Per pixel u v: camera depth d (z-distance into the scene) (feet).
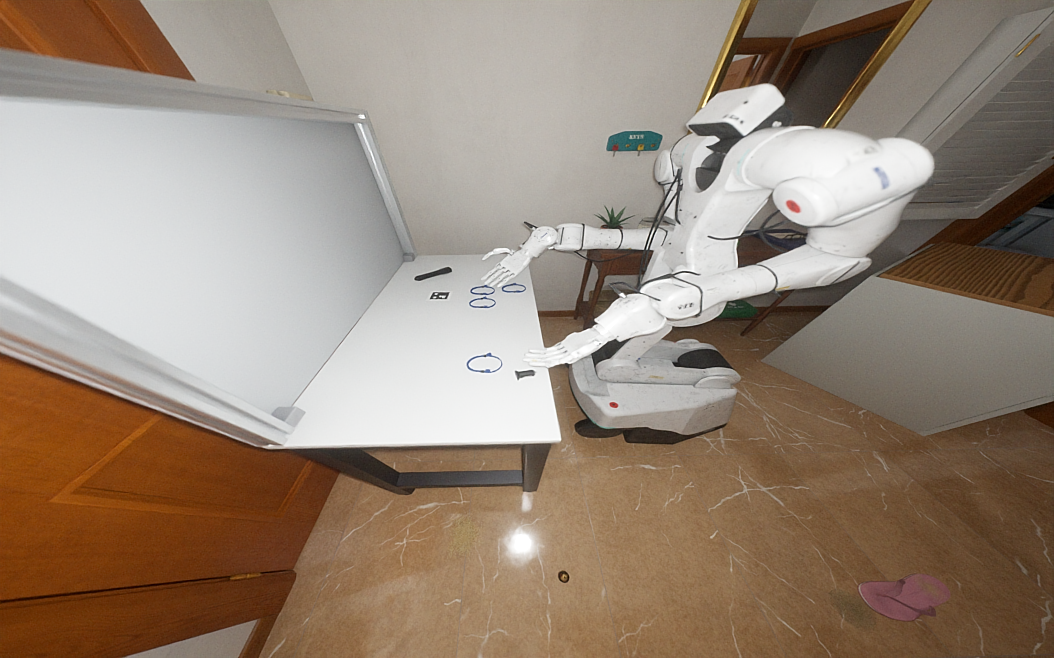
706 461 3.677
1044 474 3.488
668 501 3.286
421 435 1.644
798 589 2.644
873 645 2.353
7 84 0.749
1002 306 2.947
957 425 3.616
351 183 2.646
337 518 3.182
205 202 1.357
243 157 1.563
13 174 0.830
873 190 1.101
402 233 3.705
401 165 3.963
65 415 1.417
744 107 1.387
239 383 1.491
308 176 2.072
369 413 1.779
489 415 1.755
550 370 5.120
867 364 4.043
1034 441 3.854
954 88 3.279
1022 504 3.215
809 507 3.216
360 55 3.071
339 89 3.294
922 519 3.104
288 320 1.835
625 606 2.564
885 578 2.701
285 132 1.870
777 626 2.449
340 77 3.211
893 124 3.686
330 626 2.482
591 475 3.546
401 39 2.980
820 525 3.069
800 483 3.435
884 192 1.108
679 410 3.193
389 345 2.351
